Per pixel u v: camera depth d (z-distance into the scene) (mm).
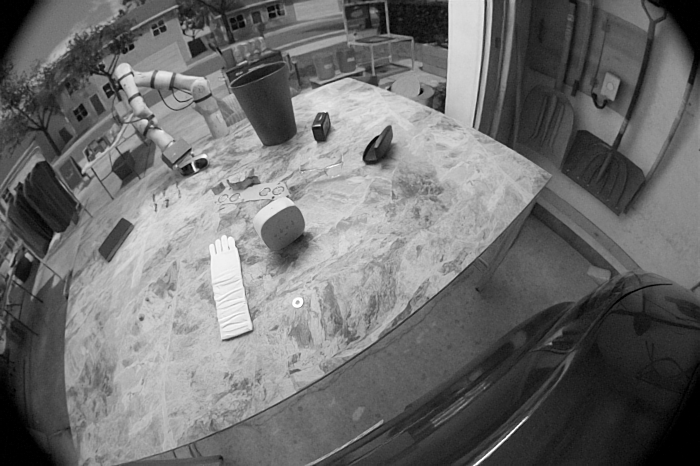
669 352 130
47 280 1889
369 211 687
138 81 788
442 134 893
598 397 172
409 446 336
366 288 543
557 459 139
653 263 763
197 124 3796
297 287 565
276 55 2644
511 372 358
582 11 564
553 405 206
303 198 756
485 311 1271
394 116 1022
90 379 392
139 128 805
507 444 194
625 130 725
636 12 299
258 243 665
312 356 458
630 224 889
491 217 616
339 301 531
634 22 347
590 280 1203
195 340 494
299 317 516
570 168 1120
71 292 621
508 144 1540
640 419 97
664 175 575
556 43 819
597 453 109
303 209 725
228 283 582
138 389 399
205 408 386
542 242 1478
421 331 1270
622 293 283
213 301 561
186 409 381
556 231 1490
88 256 748
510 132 1472
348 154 873
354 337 475
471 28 853
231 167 941
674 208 554
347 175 797
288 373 438
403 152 842
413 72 3869
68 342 466
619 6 365
